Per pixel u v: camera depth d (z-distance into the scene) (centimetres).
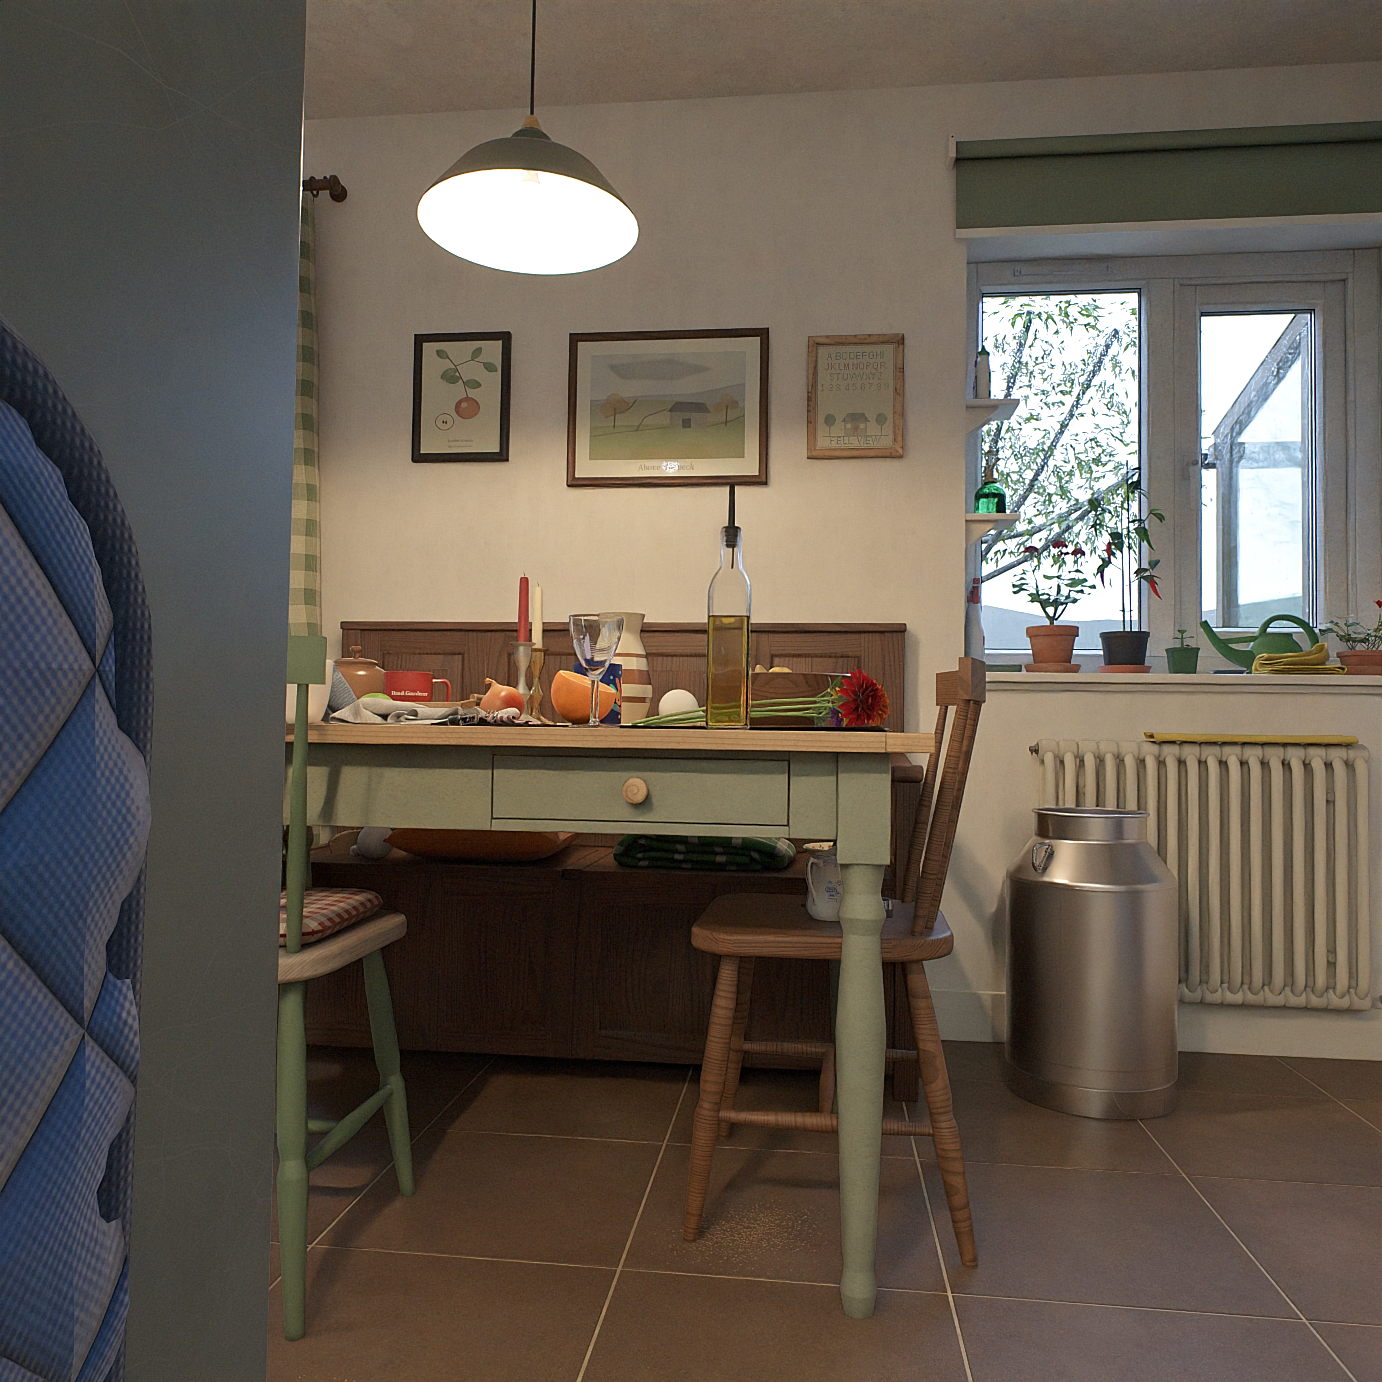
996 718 261.5
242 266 15.0
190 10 13.7
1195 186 257.8
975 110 267.8
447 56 260.7
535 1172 178.2
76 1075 9.5
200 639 14.1
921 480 265.9
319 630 274.2
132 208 12.6
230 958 14.9
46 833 9.0
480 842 228.1
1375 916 249.7
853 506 267.6
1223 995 244.1
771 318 271.9
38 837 8.9
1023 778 260.2
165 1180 13.4
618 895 224.5
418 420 280.0
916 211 268.6
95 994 9.9
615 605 273.8
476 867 224.8
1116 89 264.0
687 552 272.1
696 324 274.1
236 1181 15.1
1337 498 279.8
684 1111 207.7
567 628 269.1
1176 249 282.0
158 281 13.1
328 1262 147.3
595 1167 180.6
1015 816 260.1
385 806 144.2
